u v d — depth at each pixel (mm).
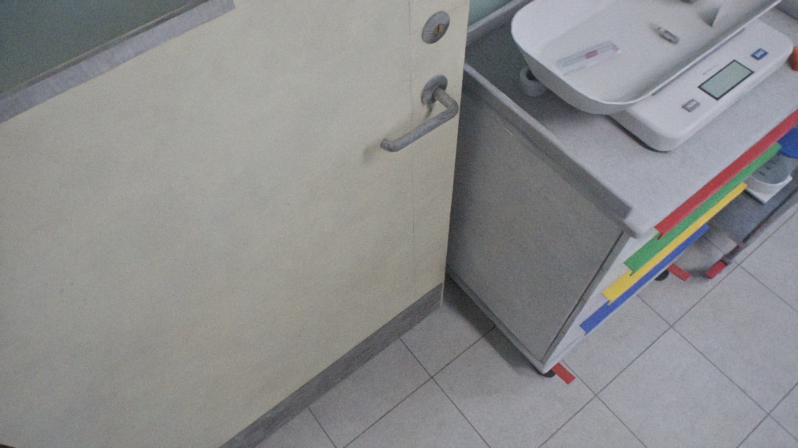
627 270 1177
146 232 698
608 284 1141
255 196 786
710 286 1776
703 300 1753
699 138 925
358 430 1587
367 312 1384
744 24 862
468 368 1666
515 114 925
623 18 974
